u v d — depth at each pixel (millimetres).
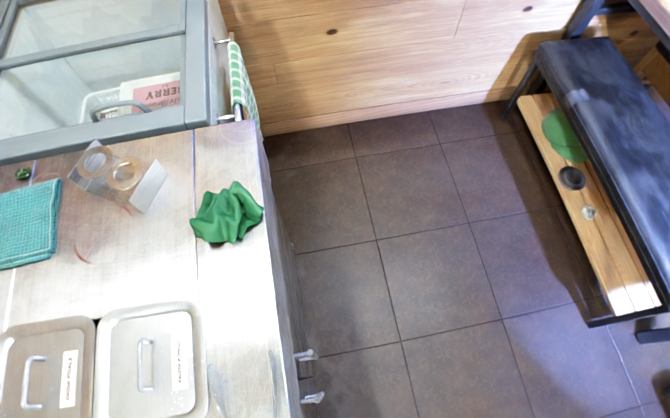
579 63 1239
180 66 738
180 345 492
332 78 1421
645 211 998
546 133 1462
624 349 1248
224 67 938
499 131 1653
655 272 960
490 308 1328
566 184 1368
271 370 444
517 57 1479
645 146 1092
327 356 1278
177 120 655
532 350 1261
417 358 1266
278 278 599
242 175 602
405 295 1358
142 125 653
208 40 786
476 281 1371
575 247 1414
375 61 1378
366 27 1227
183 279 532
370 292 1367
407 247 1435
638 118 1136
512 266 1391
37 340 498
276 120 1589
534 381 1219
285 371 484
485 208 1495
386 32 1260
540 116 1519
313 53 1291
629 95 1176
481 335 1290
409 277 1386
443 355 1267
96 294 526
